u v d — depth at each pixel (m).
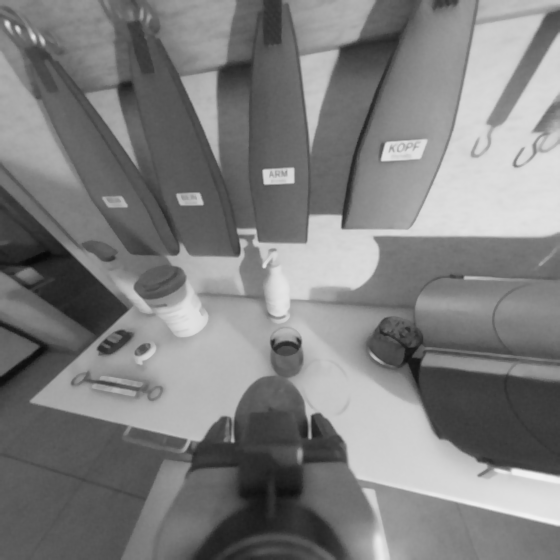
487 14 0.187
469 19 0.167
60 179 0.421
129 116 0.315
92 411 0.362
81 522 0.771
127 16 0.208
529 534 0.674
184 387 0.386
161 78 0.229
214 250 0.386
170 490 0.374
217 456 0.103
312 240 0.423
